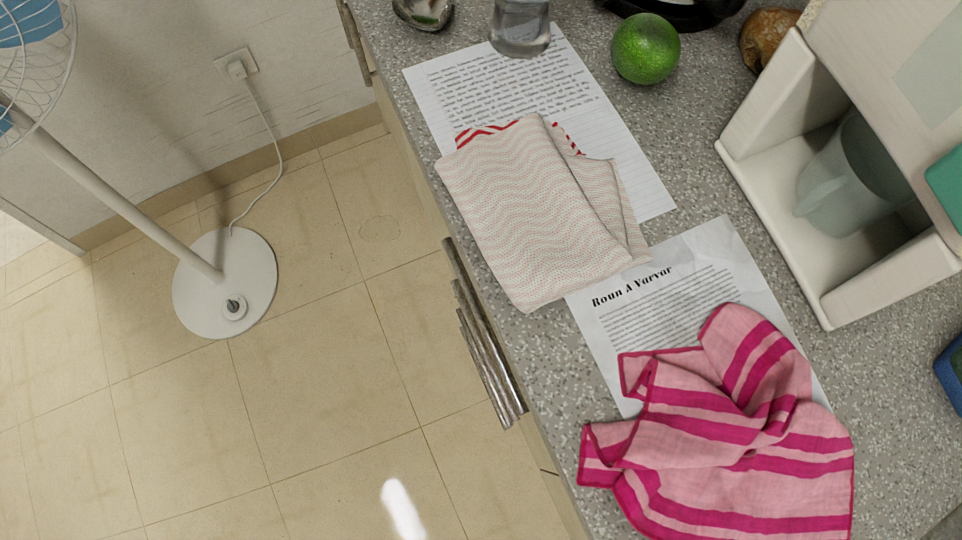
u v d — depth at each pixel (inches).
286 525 44.94
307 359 50.55
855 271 15.70
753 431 12.75
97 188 32.16
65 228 49.99
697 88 18.94
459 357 50.32
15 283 54.26
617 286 16.27
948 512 13.01
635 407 14.95
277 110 50.90
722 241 16.70
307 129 55.49
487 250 16.09
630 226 16.79
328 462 47.06
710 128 18.29
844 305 14.10
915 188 10.11
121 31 34.22
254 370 50.23
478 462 46.84
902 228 16.22
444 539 44.43
